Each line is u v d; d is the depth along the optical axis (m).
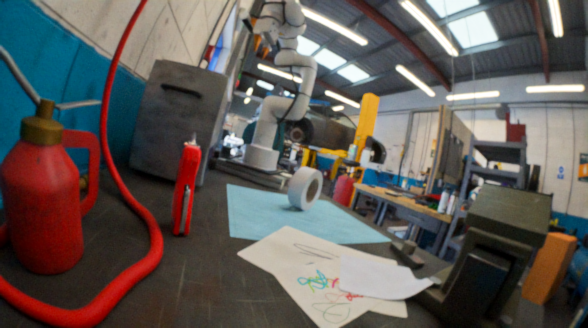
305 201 0.455
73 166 0.089
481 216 0.137
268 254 0.226
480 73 3.404
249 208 0.383
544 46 0.951
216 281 0.146
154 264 0.123
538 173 1.494
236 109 16.006
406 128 6.154
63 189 0.069
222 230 0.256
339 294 0.163
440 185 1.719
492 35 2.125
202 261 0.170
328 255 0.255
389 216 4.339
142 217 0.193
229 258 0.193
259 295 0.144
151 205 0.244
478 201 0.157
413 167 5.520
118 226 0.156
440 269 0.222
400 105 6.616
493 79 3.067
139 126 0.328
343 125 4.927
